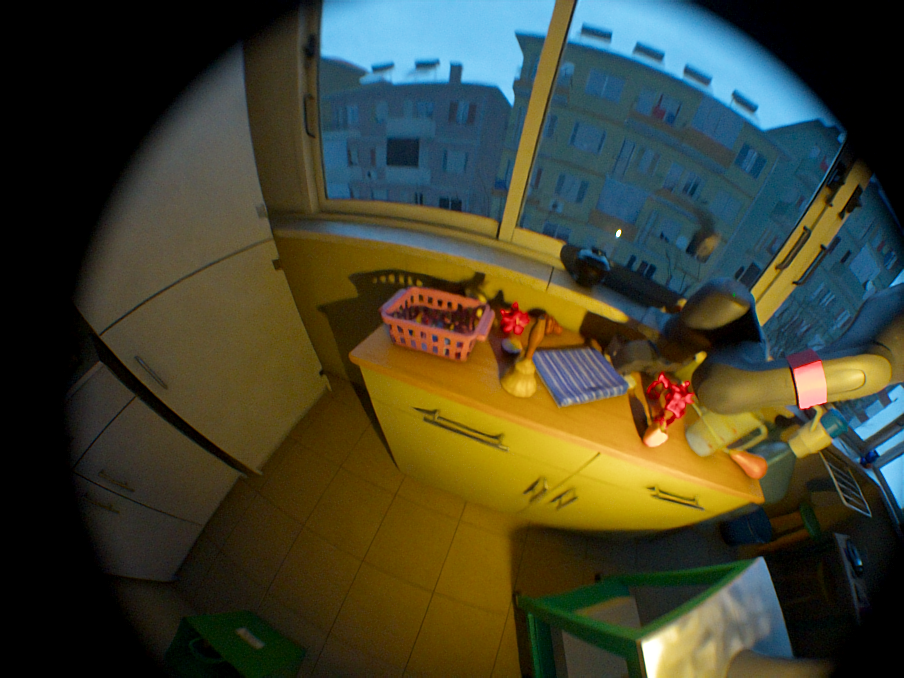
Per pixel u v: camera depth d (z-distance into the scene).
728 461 0.467
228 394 0.594
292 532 0.741
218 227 0.368
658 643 0.211
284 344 0.804
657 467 0.421
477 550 0.903
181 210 0.246
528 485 0.672
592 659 0.461
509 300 0.679
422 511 0.964
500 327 0.607
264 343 0.701
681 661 0.189
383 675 0.502
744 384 0.213
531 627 0.589
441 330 0.418
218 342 0.508
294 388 0.936
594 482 0.553
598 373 0.549
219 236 0.384
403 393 0.498
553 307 0.655
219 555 0.552
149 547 0.299
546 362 0.532
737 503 0.460
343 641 0.545
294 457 0.949
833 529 0.686
